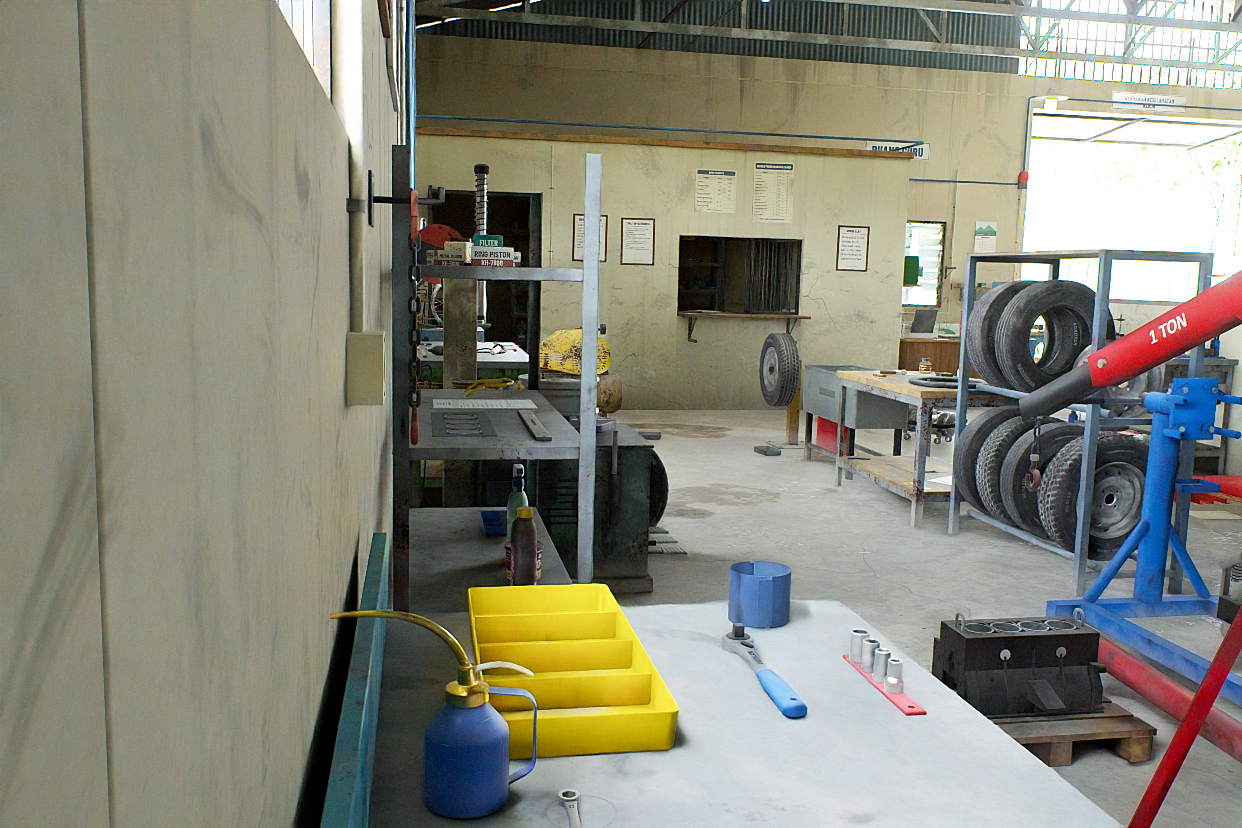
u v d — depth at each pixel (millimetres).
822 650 1419
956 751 1123
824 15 14280
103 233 294
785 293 14183
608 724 1085
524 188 10212
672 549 4687
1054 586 4796
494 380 3448
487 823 952
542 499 4347
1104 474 4794
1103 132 17603
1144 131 17789
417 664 1331
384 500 2565
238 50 510
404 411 2328
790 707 1193
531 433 2601
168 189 369
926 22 12921
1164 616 4014
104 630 298
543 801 994
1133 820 2113
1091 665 3154
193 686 410
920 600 4532
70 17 266
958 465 5576
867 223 10902
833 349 11012
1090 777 2936
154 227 350
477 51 13413
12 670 228
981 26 14715
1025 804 1012
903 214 10961
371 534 1891
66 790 263
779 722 1185
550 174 10241
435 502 6201
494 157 10122
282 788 675
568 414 4526
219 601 463
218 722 461
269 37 614
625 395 10665
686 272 14288
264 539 596
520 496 2924
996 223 15019
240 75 516
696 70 13958
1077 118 16754
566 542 4470
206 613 435
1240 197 15910
